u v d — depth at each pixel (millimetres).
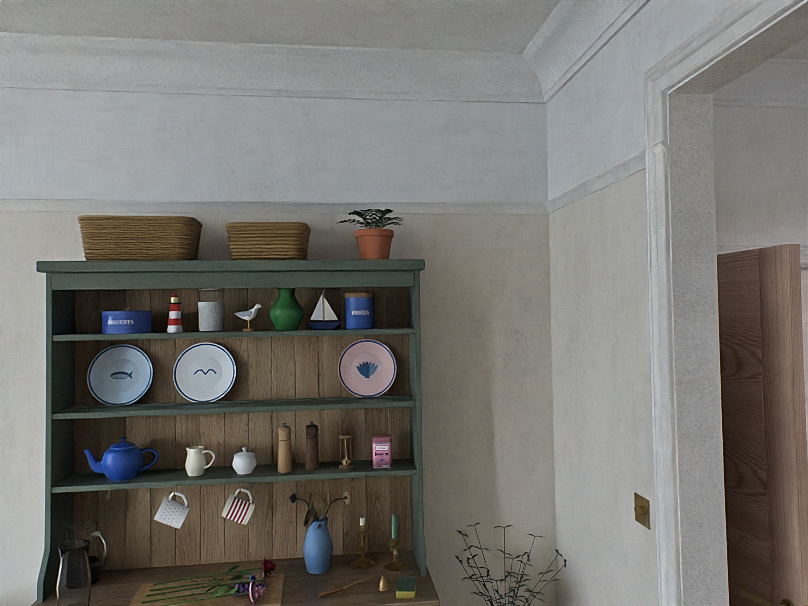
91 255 2203
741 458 1979
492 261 2629
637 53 1892
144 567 2401
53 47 2344
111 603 2111
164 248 2237
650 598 1859
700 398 1710
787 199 2789
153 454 2415
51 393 2197
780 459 1818
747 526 1959
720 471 1717
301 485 2476
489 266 2627
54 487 2194
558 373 2571
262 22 2224
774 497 1844
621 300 2008
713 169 1739
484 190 2633
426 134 2611
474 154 2633
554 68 2472
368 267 2296
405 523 2519
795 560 1772
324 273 2316
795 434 1768
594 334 2216
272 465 2443
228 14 2164
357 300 2358
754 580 1934
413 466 2388
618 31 2008
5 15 2166
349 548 2490
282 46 2403
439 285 2600
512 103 2658
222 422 2448
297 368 2486
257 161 2528
